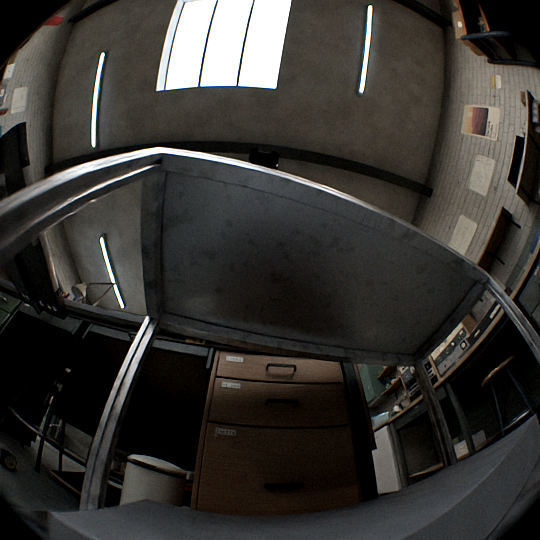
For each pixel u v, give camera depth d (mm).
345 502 342
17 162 246
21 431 388
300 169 2273
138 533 50
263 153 611
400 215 2539
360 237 451
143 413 1011
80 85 1247
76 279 3106
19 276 460
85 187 167
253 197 405
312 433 530
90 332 690
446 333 611
